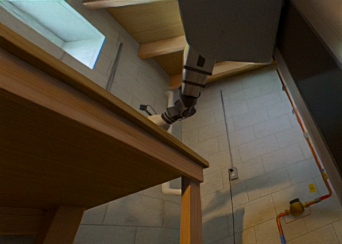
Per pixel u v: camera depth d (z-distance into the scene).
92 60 1.307
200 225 0.786
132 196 1.194
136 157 0.725
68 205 0.822
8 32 0.379
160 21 1.759
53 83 0.432
